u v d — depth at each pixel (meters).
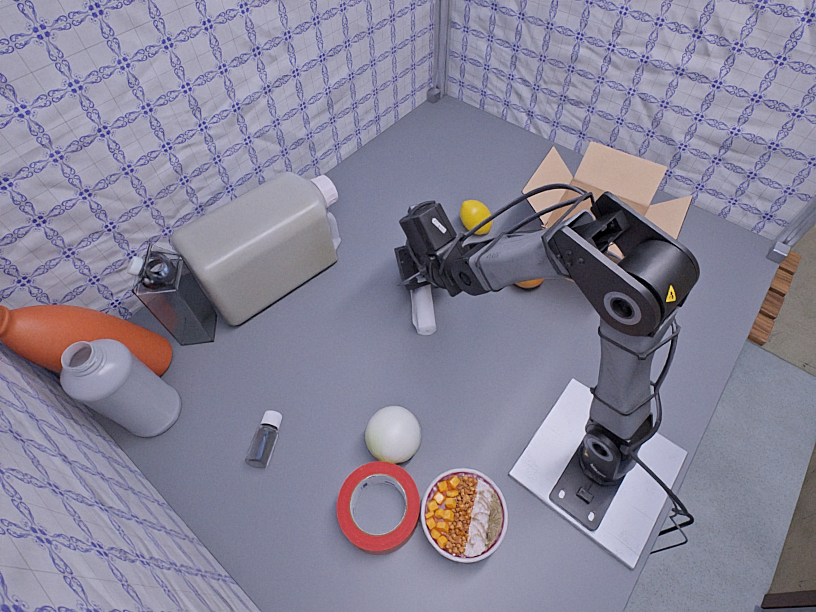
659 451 0.718
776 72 0.794
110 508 0.461
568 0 0.935
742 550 1.353
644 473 0.699
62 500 0.380
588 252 0.424
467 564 0.640
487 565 0.639
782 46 0.766
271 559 0.644
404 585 0.626
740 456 1.509
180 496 0.691
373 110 1.127
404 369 0.811
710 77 0.863
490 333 0.853
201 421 0.758
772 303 1.311
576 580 0.629
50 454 0.446
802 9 0.721
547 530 0.664
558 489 0.677
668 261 0.423
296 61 0.874
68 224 0.698
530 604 0.613
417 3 1.053
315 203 0.799
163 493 0.694
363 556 0.646
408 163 1.127
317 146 1.038
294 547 0.653
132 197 0.757
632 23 0.888
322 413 0.766
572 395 0.772
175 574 0.458
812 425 1.567
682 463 0.708
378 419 0.682
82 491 0.436
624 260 0.441
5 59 0.542
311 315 0.876
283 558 0.645
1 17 0.521
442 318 0.872
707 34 0.823
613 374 0.516
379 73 1.075
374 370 0.810
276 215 0.775
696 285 0.914
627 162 0.895
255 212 0.779
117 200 0.740
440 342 0.842
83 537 0.355
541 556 0.645
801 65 0.766
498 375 0.804
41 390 0.620
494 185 1.081
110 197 0.728
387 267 0.942
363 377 0.803
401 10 1.024
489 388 0.790
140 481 0.660
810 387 1.647
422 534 0.662
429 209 0.673
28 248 0.671
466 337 0.848
